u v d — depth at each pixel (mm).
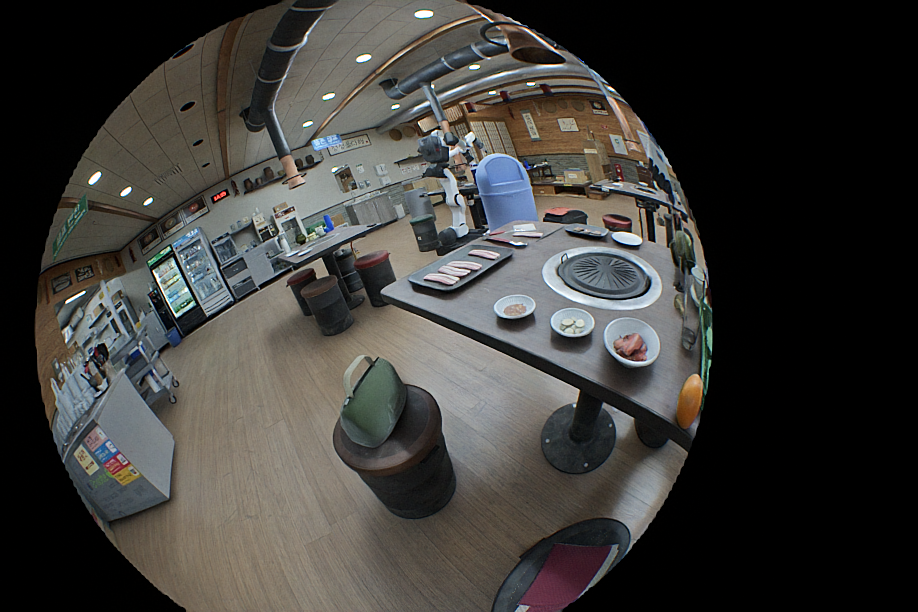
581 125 3617
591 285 505
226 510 1110
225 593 595
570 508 619
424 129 6661
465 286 732
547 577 232
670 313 295
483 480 914
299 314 3259
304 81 2149
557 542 303
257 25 618
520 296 554
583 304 470
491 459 981
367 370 751
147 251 4518
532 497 750
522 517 700
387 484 730
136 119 886
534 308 499
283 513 1050
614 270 498
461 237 3091
